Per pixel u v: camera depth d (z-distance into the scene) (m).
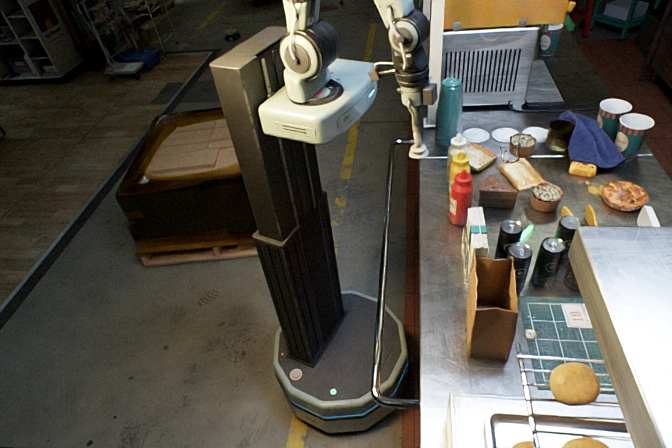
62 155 3.716
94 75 4.961
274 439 1.819
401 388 1.825
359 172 3.105
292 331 1.670
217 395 1.988
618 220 1.247
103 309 2.427
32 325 2.396
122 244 2.807
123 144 3.745
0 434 1.960
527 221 1.282
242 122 1.087
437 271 1.181
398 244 2.559
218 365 2.100
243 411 1.921
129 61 4.828
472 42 1.603
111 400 2.022
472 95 1.737
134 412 1.968
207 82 4.496
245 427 1.868
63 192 3.308
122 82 4.731
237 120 1.092
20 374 2.176
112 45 4.559
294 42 0.954
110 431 1.915
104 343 2.259
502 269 0.992
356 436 1.795
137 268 2.634
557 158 1.483
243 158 1.174
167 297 2.444
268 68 1.071
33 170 3.585
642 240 0.503
